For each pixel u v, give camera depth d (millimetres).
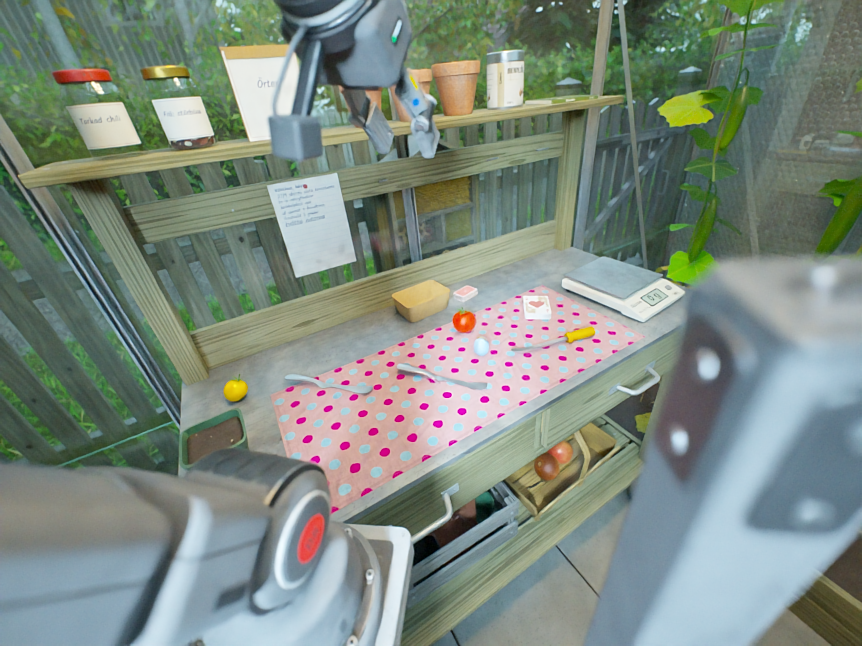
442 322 934
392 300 1022
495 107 861
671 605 105
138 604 133
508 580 988
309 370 810
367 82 261
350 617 272
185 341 759
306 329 923
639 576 122
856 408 60
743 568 91
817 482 70
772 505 74
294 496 219
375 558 322
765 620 104
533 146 1056
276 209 773
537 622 1078
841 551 1038
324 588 249
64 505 119
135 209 655
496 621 1088
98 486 144
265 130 631
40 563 103
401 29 250
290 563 210
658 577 108
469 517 1050
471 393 707
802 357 59
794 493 72
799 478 69
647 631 118
